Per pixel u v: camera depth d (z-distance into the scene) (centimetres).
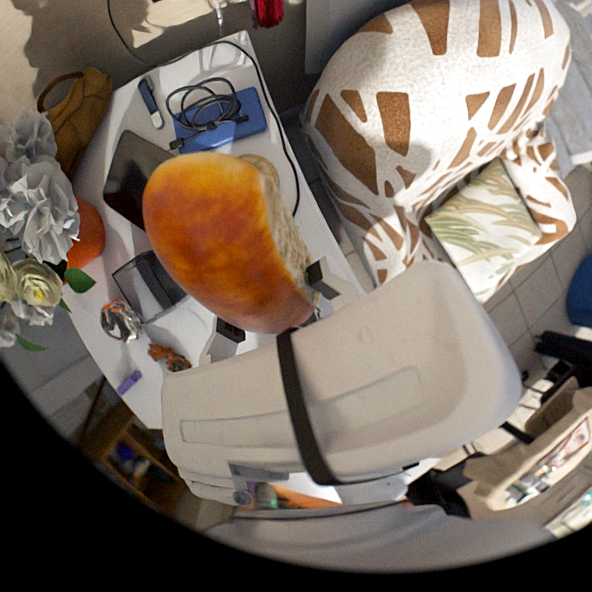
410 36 43.3
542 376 116.8
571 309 130.1
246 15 51.7
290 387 6.5
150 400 16.4
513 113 59.8
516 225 86.3
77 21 22.7
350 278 36.2
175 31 42.8
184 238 7.7
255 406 6.2
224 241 8.3
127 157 28.8
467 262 78.7
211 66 39.1
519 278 134.6
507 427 73.1
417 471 29.0
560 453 32.5
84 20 23.9
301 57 81.5
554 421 64.0
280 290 10.4
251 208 9.4
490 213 85.8
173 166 8.9
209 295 8.3
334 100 48.3
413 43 43.1
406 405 5.4
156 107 33.8
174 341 24.5
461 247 79.2
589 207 164.8
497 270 79.9
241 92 37.9
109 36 31.1
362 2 48.6
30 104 21.8
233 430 5.0
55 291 9.4
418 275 9.5
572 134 140.0
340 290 11.5
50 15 16.7
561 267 144.4
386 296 9.4
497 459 40.7
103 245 24.4
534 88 57.8
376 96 44.5
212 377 7.8
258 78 40.8
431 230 85.4
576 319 126.6
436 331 7.2
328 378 7.0
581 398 53.3
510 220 86.4
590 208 164.7
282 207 12.6
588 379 78.8
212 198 8.5
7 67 12.1
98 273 22.8
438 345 6.7
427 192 70.3
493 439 91.4
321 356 8.0
